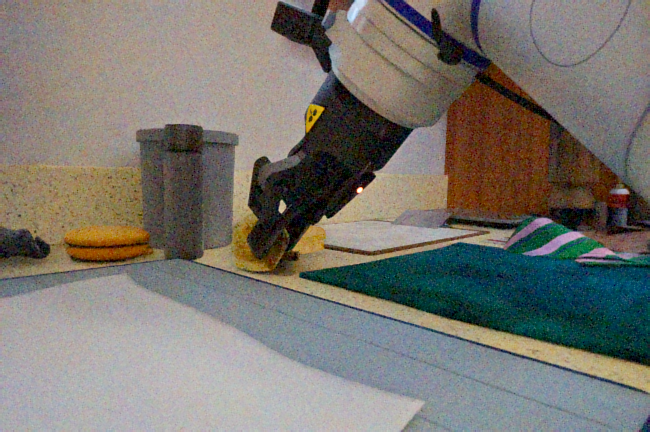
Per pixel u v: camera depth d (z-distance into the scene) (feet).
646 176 0.588
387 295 1.072
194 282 1.086
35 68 1.701
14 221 1.656
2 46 1.628
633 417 0.512
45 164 1.748
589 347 0.783
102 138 1.878
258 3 2.328
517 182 3.183
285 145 2.518
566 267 1.463
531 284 1.219
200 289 1.025
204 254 1.623
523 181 3.153
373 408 0.509
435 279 1.253
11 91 1.657
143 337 0.718
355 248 1.752
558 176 2.444
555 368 0.640
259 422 0.476
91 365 0.613
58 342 0.691
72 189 1.776
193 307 0.889
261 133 2.405
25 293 0.951
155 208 1.673
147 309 0.860
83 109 1.821
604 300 1.073
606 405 0.538
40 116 1.724
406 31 0.906
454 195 3.535
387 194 3.074
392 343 0.722
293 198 1.247
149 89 1.991
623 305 1.034
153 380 0.571
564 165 2.418
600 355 0.770
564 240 1.608
